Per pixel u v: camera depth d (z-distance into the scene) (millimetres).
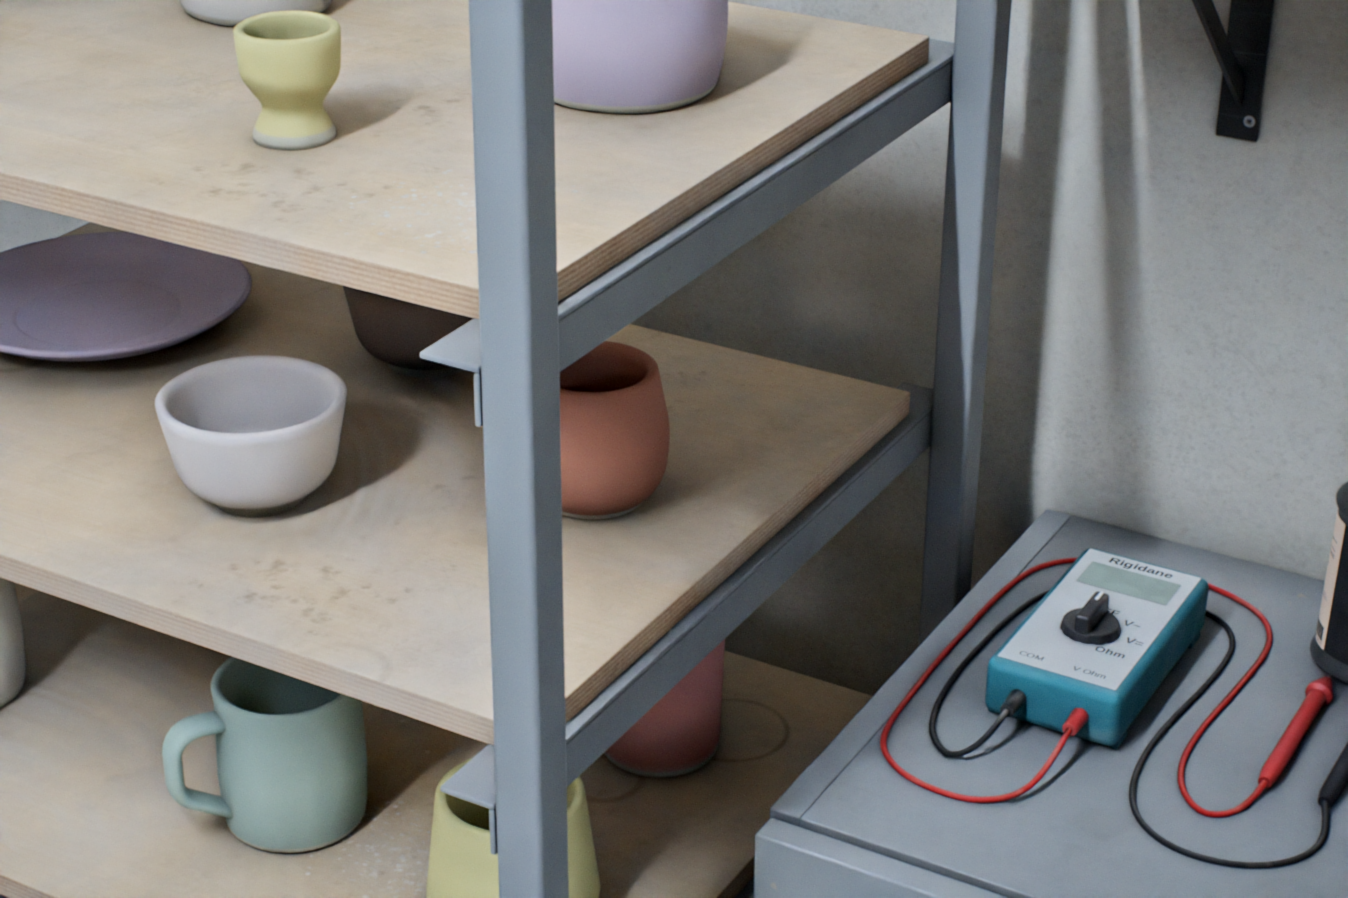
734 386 1468
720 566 1283
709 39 1240
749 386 1468
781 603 1720
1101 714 1315
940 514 1504
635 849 1422
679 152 1195
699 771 1492
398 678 1178
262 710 1453
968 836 1259
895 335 1583
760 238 1606
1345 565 1360
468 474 1366
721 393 1459
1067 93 1454
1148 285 1477
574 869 1327
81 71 1301
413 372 1476
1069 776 1307
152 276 1588
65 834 1434
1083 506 1562
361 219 1116
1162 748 1331
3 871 1403
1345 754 1308
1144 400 1510
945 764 1316
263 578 1263
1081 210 1480
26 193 1165
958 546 1508
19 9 1399
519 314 988
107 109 1248
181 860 1412
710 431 1414
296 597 1246
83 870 1403
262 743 1379
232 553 1286
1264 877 1229
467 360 1017
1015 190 1497
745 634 1748
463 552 1287
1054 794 1292
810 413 1435
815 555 1687
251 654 1215
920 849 1249
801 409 1440
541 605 1053
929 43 1398
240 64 1183
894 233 1553
